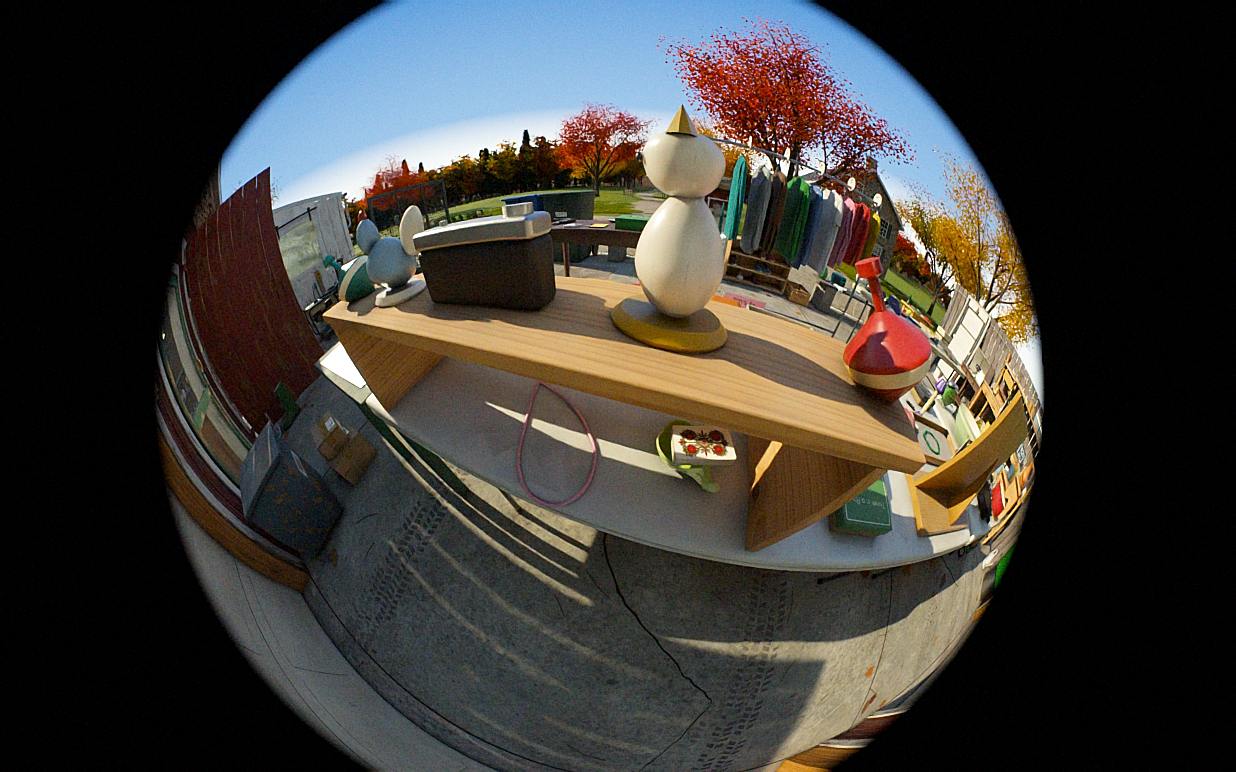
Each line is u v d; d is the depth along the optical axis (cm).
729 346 15.9
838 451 10.8
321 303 196.4
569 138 2057.1
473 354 16.6
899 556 16.4
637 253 13.9
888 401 11.7
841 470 14.0
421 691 32.3
